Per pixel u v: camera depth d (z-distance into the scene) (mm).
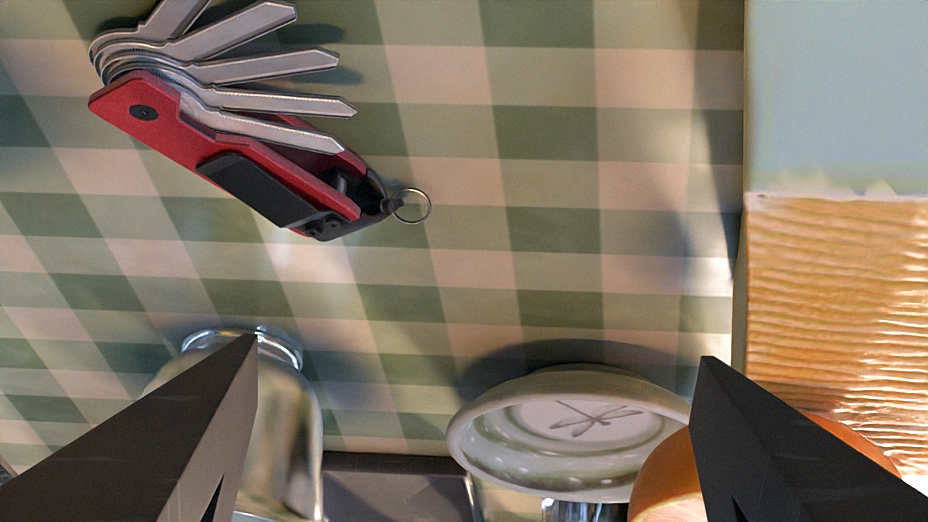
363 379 568
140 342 557
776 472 157
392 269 492
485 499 664
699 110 403
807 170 317
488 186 444
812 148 319
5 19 395
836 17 334
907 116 320
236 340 179
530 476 586
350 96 411
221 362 173
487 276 491
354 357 552
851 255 334
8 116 434
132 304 531
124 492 143
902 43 329
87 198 470
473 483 649
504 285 495
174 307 530
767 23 335
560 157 428
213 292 517
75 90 420
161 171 453
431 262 486
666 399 513
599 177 435
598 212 451
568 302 501
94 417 623
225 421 167
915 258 332
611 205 447
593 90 399
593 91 399
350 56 396
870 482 155
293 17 372
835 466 158
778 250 335
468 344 535
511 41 384
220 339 539
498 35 383
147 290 521
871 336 365
